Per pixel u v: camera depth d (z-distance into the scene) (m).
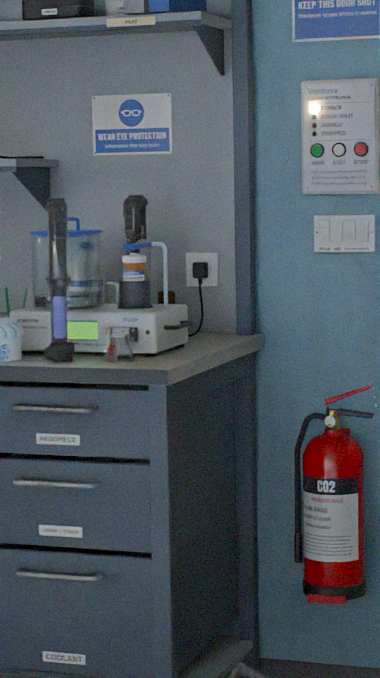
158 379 3.099
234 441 3.727
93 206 3.838
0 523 3.321
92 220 3.843
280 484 3.792
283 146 3.699
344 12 3.614
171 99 3.741
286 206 3.712
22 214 3.904
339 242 3.670
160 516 3.174
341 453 3.572
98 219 3.837
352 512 3.589
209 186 3.733
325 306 3.707
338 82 3.589
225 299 3.750
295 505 3.667
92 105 3.808
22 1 3.636
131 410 3.192
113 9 3.655
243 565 3.767
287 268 3.728
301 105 3.629
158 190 3.777
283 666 3.827
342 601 3.582
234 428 3.726
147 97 3.758
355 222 3.652
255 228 3.744
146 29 3.640
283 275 3.733
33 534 3.298
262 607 3.842
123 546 3.231
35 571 3.306
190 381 3.297
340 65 3.633
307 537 3.626
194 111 3.725
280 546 3.809
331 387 3.723
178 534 3.348
